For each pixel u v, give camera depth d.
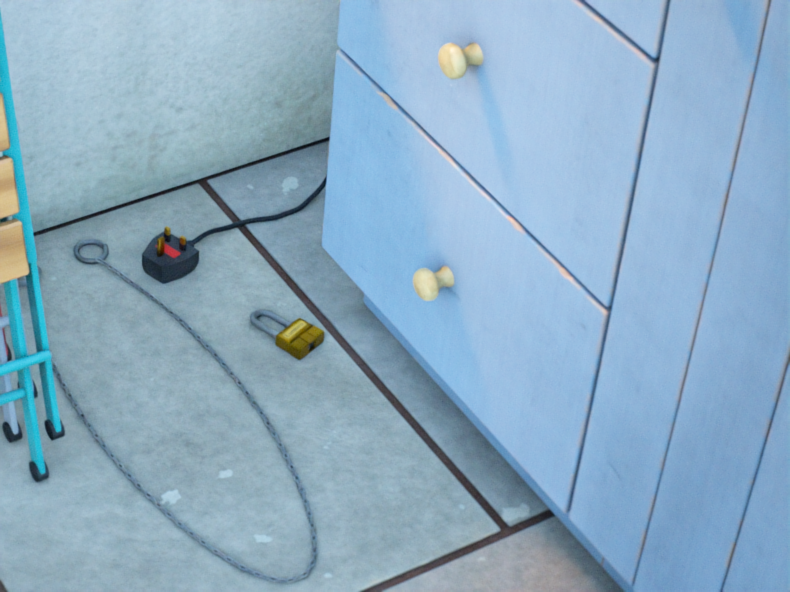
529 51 1.669
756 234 1.471
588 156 1.637
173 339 2.149
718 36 1.446
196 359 2.126
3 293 2.198
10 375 2.101
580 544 1.935
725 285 1.522
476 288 1.855
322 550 1.926
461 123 1.797
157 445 2.029
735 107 1.452
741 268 1.498
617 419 1.707
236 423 2.055
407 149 1.895
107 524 1.947
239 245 2.268
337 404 2.079
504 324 1.829
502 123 1.737
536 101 1.681
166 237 2.225
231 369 2.116
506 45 1.697
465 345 1.903
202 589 1.886
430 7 1.786
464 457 2.024
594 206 1.649
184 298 2.199
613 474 1.736
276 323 2.171
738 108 1.449
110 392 2.086
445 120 1.819
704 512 1.628
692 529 1.650
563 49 1.625
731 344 1.535
